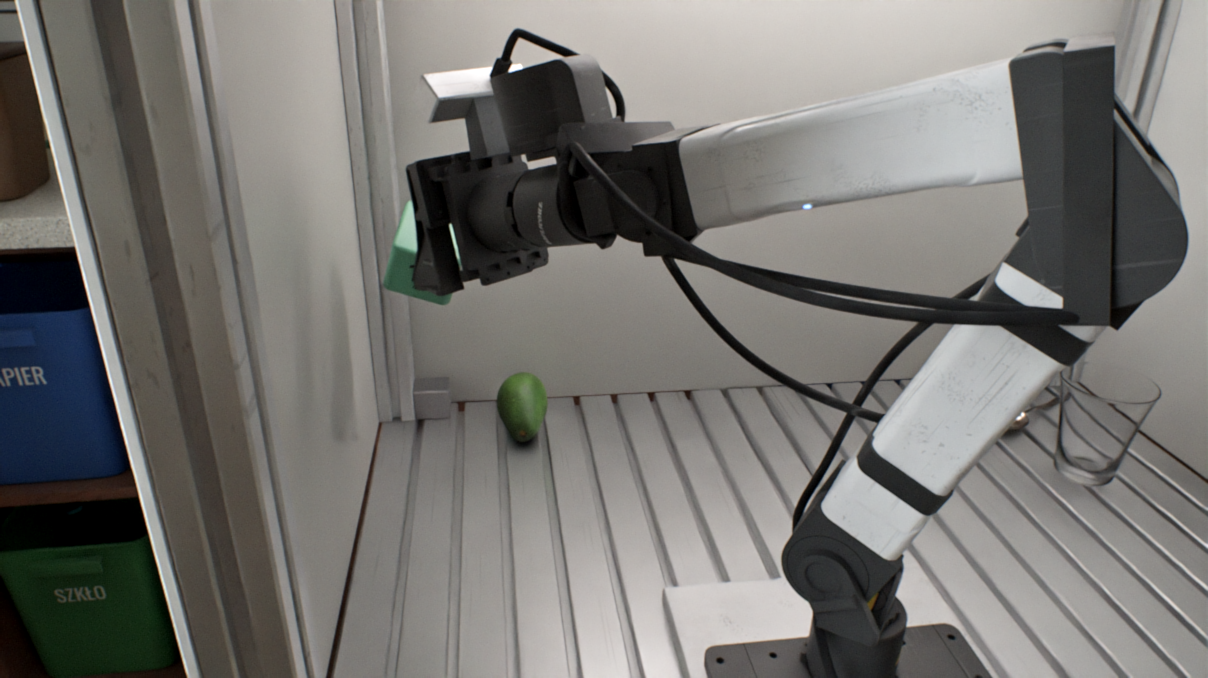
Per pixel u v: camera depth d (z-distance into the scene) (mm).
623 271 959
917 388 479
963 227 996
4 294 1275
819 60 890
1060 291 399
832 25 876
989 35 904
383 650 641
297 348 573
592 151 517
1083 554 759
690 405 1026
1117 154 368
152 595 1309
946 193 974
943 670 599
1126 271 382
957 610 699
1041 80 372
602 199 510
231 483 327
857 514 514
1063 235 386
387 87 827
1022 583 722
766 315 1008
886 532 508
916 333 535
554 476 860
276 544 349
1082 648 654
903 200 970
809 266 989
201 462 332
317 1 689
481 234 616
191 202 281
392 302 893
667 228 458
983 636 665
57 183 1134
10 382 1127
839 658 561
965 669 600
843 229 975
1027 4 895
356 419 801
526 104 534
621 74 868
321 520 625
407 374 931
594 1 834
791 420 973
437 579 715
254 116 488
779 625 652
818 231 972
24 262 1267
